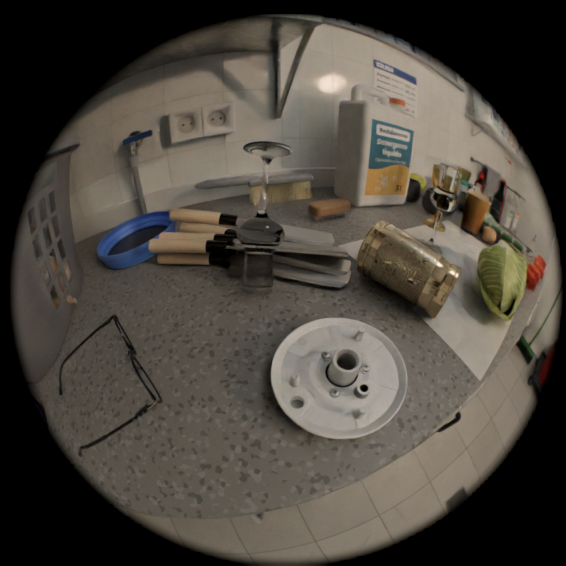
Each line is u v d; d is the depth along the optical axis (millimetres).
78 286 276
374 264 258
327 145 562
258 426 163
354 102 356
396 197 523
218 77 346
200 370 201
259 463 138
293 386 174
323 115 495
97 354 200
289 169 568
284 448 149
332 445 149
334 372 170
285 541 466
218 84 361
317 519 564
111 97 250
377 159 430
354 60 370
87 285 298
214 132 421
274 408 176
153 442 140
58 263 205
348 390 171
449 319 244
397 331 236
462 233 454
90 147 318
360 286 293
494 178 755
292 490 121
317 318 253
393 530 428
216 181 450
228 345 225
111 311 254
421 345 219
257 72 364
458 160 708
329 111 490
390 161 444
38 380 135
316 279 287
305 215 463
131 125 344
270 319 252
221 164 514
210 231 344
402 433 149
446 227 469
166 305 266
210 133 419
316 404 162
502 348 197
